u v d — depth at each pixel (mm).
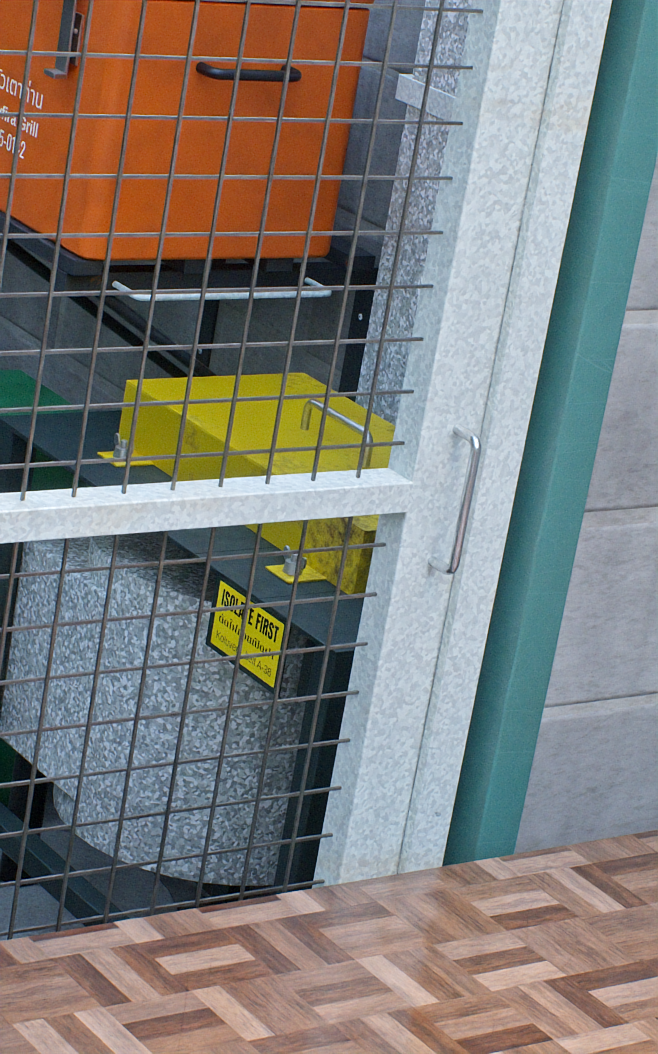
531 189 2667
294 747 2793
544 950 2606
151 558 3404
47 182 3542
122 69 3418
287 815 3047
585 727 2934
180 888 4196
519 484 2803
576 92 2646
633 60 2636
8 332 4545
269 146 3575
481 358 2717
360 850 2862
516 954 2590
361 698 2812
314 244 3668
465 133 2630
